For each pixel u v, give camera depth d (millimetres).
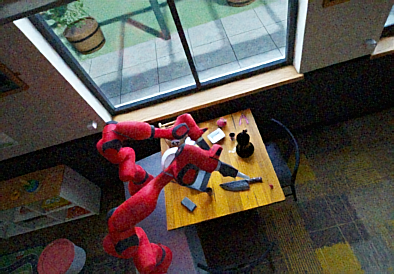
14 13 1181
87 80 1758
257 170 1696
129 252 1025
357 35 1727
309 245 2001
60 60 1564
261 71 2003
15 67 1438
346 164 2322
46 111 1744
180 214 1630
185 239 1640
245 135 1621
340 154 2391
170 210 1661
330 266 1889
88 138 2032
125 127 1360
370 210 2054
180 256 1585
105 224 2488
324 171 2328
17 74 1473
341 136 2499
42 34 1445
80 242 2433
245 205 1574
